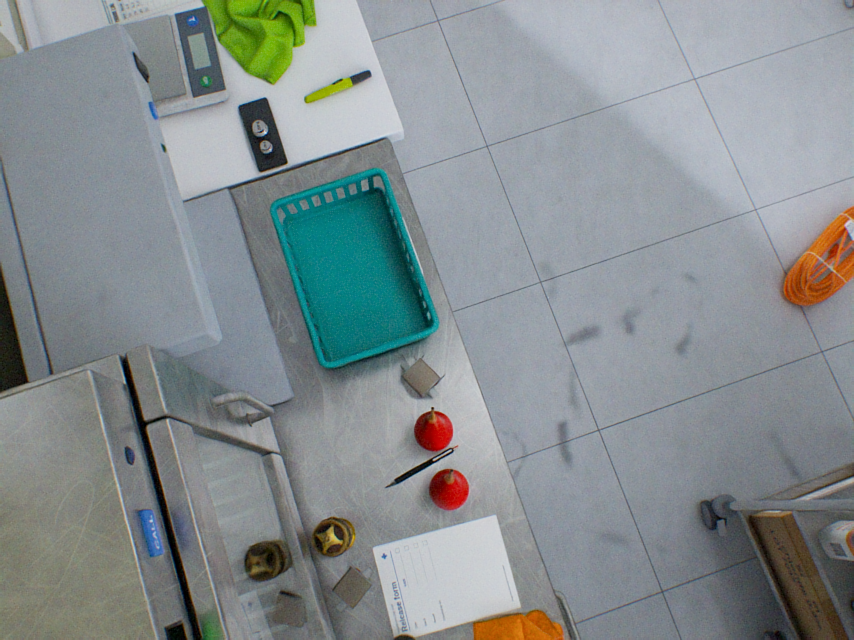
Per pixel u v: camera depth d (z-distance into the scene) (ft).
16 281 2.971
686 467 7.500
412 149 8.233
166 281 2.966
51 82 3.150
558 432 7.581
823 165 8.155
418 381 4.626
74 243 3.002
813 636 6.303
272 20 5.141
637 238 8.000
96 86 3.145
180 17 5.113
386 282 4.851
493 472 4.606
